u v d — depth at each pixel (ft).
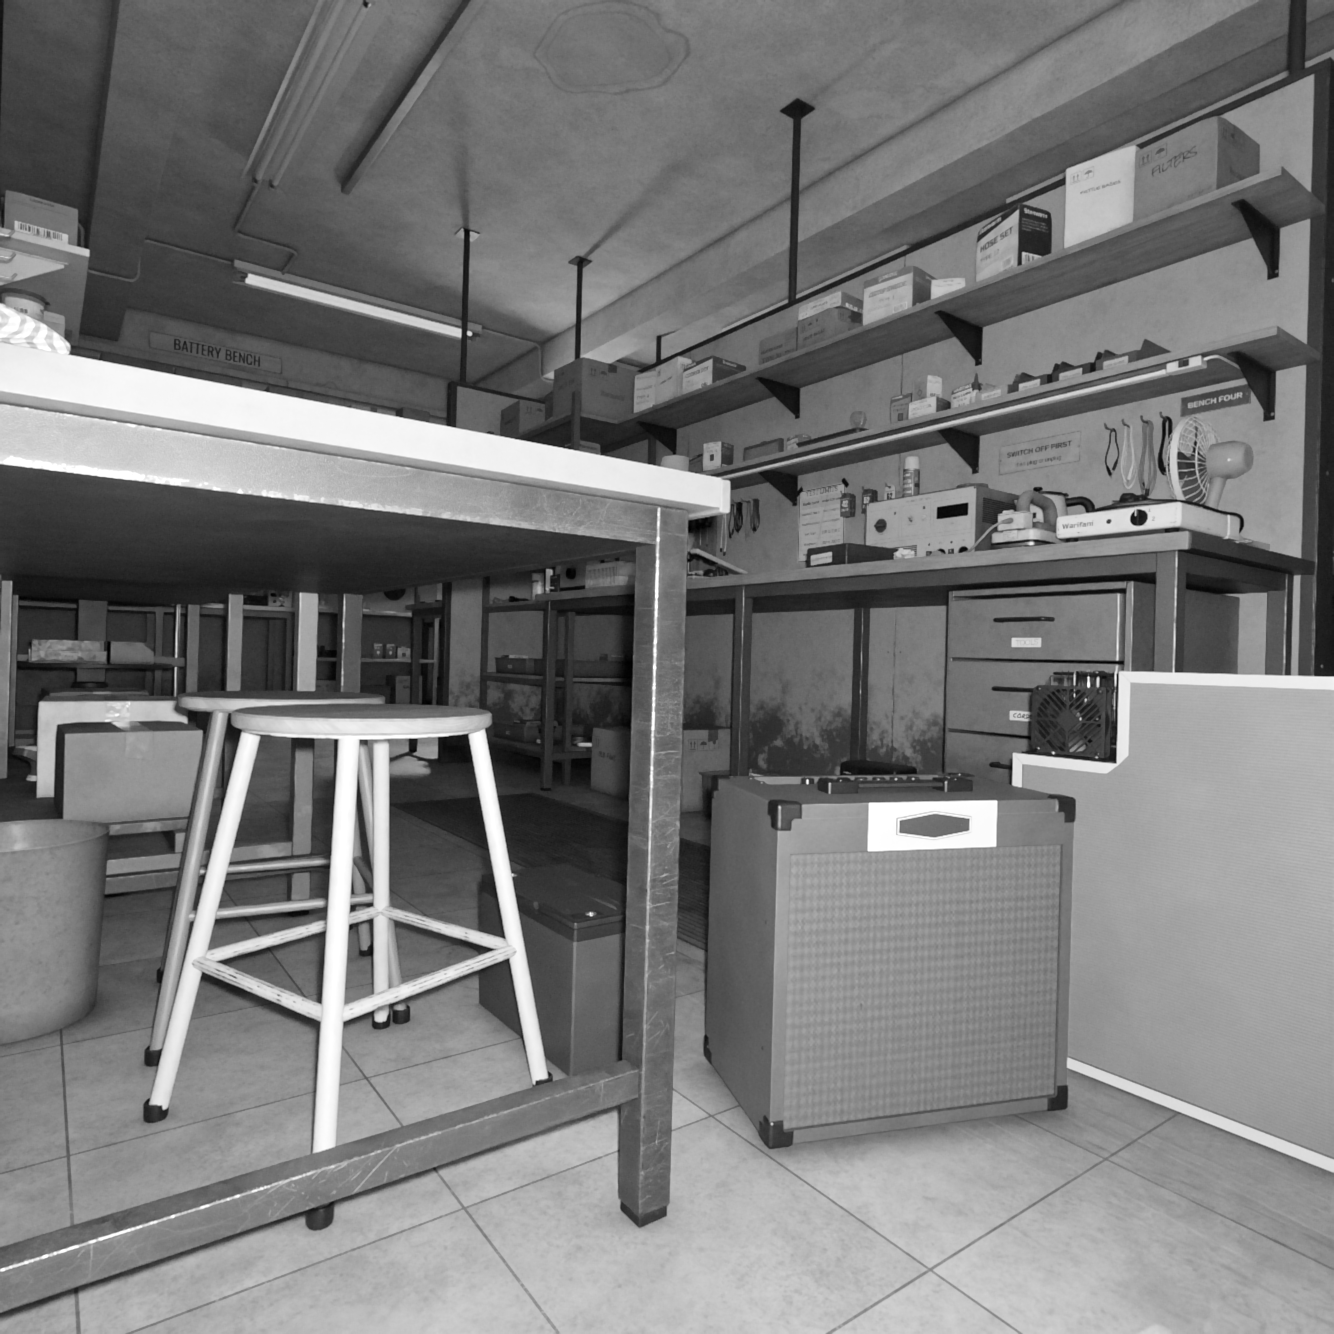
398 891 6.791
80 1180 3.029
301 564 3.859
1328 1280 2.698
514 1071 3.907
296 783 6.067
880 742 9.820
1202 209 6.492
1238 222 6.664
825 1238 2.830
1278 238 6.740
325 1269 2.626
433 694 21.277
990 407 7.837
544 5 9.683
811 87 10.939
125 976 4.900
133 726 6.040
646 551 2.891
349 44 9.979
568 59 10.548
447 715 3.420
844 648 10.290
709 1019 3.980
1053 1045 3.622
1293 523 6.629
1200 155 6.515
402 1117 3.496
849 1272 2.675
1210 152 6.457
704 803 10.400
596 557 3.263
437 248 15.570
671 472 2.749
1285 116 6.732
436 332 18.975
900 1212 2.975
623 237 14.975
